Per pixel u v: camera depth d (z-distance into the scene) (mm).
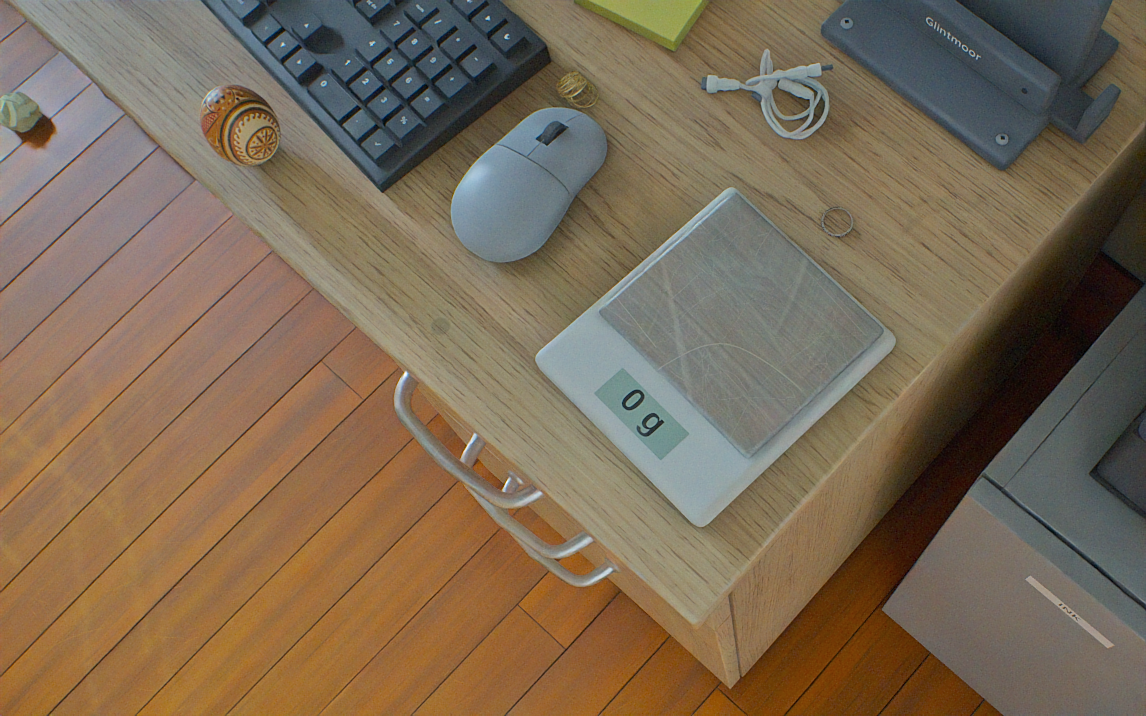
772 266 643
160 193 1521
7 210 1515
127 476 1410
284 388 1443
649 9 707
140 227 1506
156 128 695
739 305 636
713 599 615
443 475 1411
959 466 1415
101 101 1562
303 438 1424
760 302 637
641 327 633
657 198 682
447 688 1339
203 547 1385
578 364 633
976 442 1424
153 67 708
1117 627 757
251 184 684
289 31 699
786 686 1340
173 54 711
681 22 704
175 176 1528
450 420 1132
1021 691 1099
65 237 1503
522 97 701
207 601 1367
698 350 629
